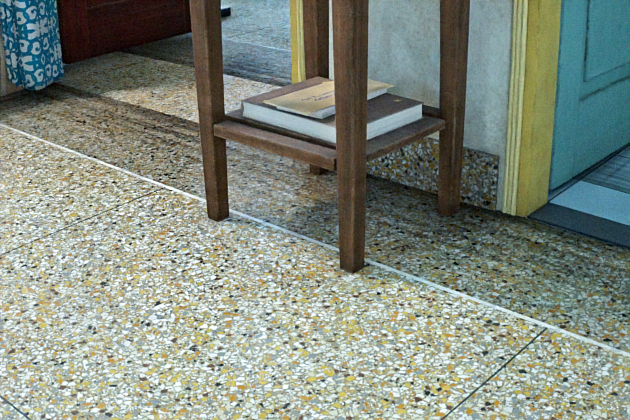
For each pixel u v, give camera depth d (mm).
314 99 1621
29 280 1524
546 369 1253
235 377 1255
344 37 1368
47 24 2509
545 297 1441
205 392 1222
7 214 1786
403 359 1289
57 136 2224
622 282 1478
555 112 1743
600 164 1977
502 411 1167
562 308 1407
